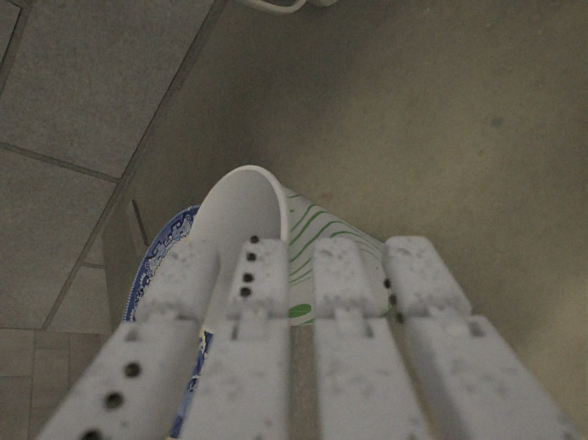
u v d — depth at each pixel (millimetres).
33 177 603
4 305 726
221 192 203
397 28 286
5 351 2286
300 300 168
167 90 606
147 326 77
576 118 185
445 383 61
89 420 54
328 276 89
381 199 257
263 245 103
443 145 233
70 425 53
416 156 245
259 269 93
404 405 55
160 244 434
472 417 53
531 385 58
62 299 774
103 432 52
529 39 211
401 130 259
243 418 53
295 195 177
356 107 296
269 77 401
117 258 592
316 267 95
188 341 75
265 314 82
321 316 84
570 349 164
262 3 303
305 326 277
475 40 235
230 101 451
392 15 293
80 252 723
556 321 170
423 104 251
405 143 254
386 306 226
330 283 87
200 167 464
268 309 83
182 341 73
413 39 272
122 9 516
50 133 574
